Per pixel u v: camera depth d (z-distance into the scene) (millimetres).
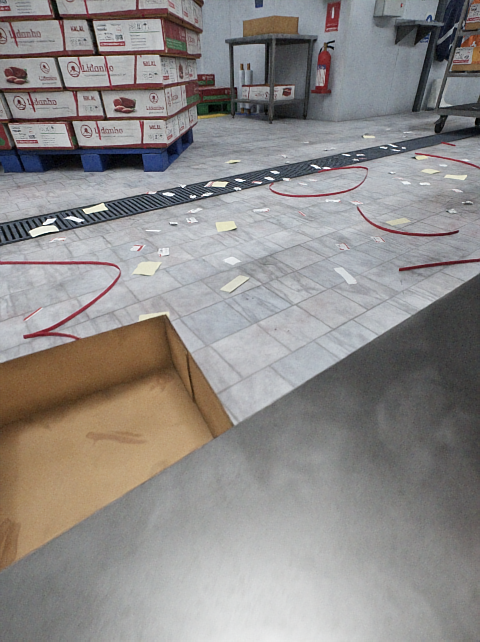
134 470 590
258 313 966
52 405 700
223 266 1199
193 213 1643
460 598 270
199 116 4790
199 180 2126
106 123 2145
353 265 1186
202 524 318
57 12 1853
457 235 1374
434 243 1317
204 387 580
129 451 620
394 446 379
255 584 280
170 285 1100
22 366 624
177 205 1744
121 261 1245
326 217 1565
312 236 1394
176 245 1349
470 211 1592
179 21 2037
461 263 1182
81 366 683
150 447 625
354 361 488
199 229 1478
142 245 1354
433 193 1822
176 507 331
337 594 274
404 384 452
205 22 5392
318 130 3672
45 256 1292
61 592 278
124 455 613
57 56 1949
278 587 278
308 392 444
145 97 2048
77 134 2194
